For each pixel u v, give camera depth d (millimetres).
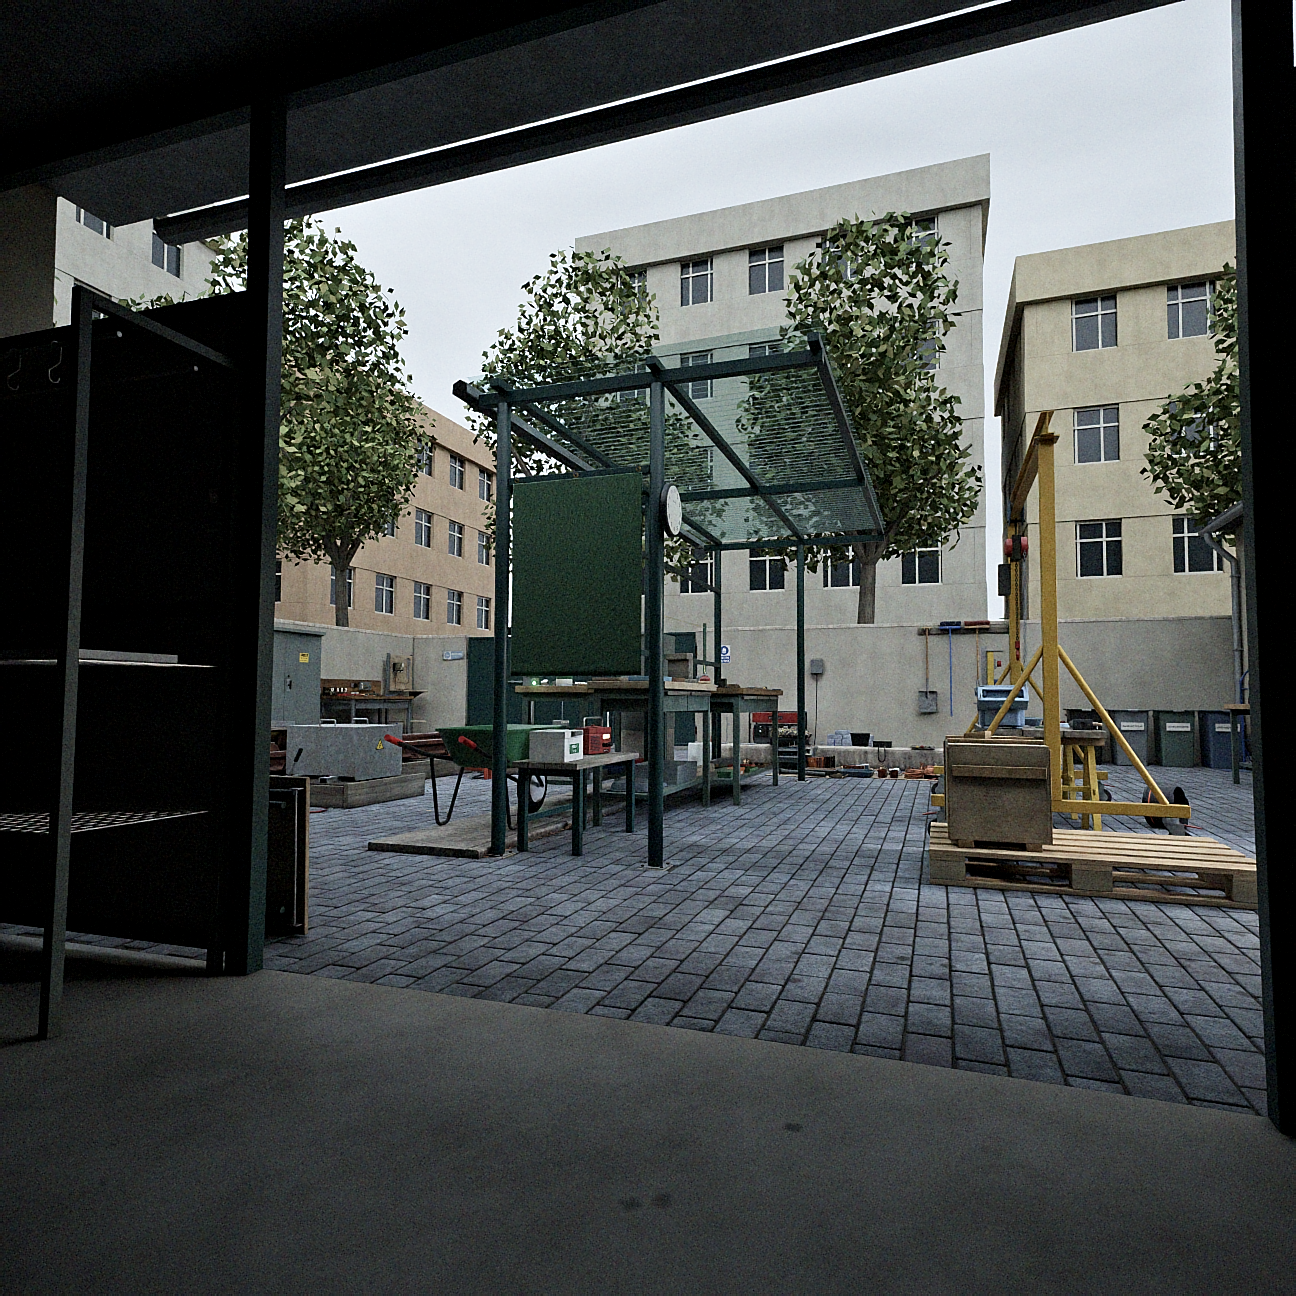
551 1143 1409
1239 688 9996
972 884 3365
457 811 5556
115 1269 1107
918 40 2269
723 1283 1077
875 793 6805
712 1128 1460
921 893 3257
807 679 11869
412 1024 1919
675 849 4170
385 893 3209
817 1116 1505
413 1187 1284
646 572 6148
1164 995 2166
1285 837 1488
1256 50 1572
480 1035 1857
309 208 3010
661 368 3845
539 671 3949
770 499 6329
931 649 11324
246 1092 1591
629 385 3884
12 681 2676
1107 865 3208
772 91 2427
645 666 6113
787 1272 1099
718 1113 1513
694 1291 1063
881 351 11635
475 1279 1083
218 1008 2019
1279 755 1497
